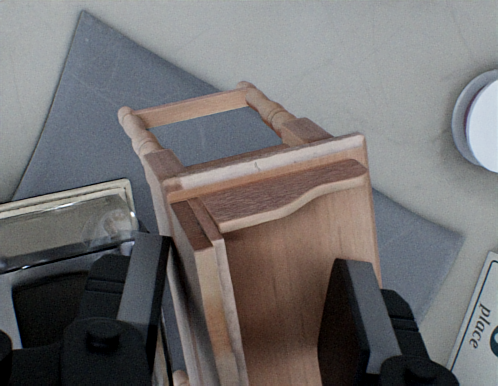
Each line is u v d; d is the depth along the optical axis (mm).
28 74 347
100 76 353
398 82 400
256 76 378
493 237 439
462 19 402
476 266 440
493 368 430
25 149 354
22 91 348
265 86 380
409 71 400
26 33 343
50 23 345
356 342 150
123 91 358
